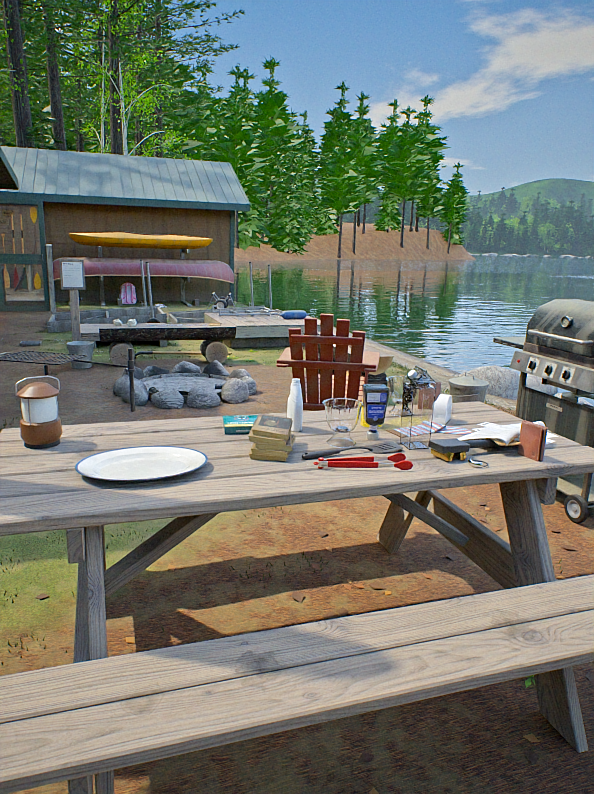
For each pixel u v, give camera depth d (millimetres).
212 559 2644
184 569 2556
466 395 4658
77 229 13199
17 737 1140
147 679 1301
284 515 3097
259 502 1513
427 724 1761
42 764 1083
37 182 12910
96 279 13572
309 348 4114
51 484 1538
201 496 1493
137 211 13484
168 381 5828
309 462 1750
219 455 1784
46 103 36888
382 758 1639
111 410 4913
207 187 14231
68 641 2076
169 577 2492
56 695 1248
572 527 3060
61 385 5700
